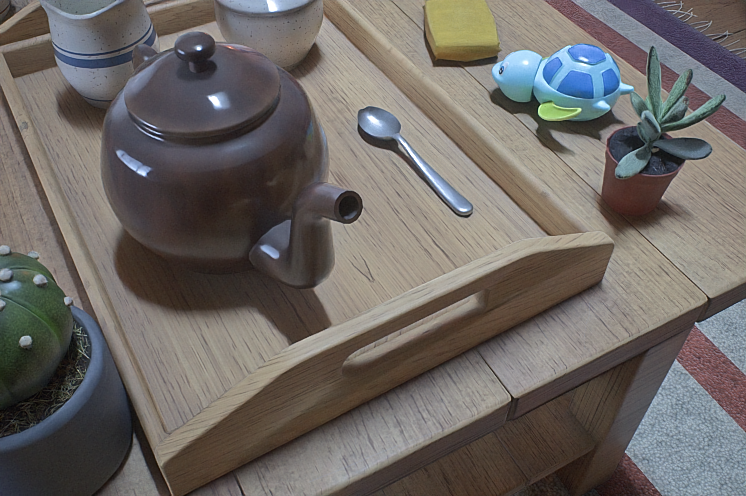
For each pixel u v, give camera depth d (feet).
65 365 1.155
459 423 1.388
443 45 2.131
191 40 1.332
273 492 1.292
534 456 2.472
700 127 1.992
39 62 2.077
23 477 1.137
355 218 1.156
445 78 2.134
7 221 1.730
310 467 1.324
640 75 2.153
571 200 1.796
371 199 1.753
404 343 1.372
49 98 2.008
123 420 1.281
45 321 1.062
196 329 1.493
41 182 1.661
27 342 1.014
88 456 1.198
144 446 1.348
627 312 1.566
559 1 5.317
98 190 1.765
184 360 1.443
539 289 1.481
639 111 1.630
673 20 5.163
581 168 1.875
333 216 1.141
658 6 5.293
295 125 1.409
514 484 2.405
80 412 1.129
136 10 1.837
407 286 1.574
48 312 1.065
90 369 1.159
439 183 1.764
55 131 1.913
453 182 1.796
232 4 1.916
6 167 1.857
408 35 2.286
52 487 1.186
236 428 1.228
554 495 2.826
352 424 1.382
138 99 1.354
